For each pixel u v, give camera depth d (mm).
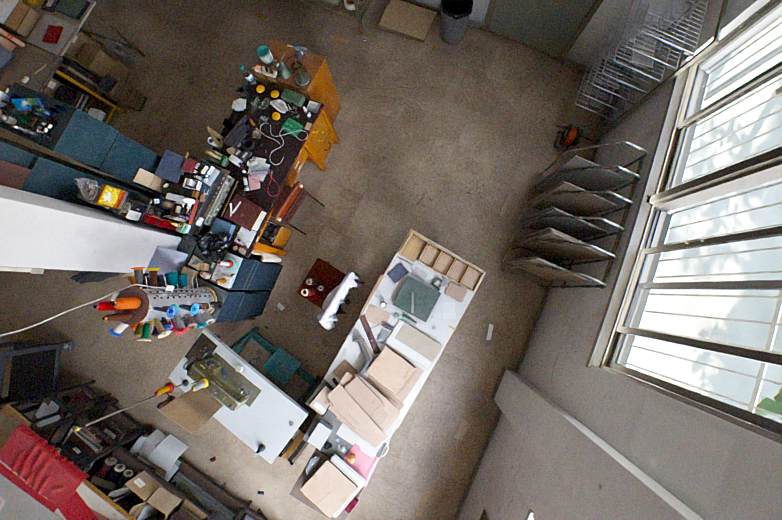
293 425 2359
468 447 3064
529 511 1932
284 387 3119
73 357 3130
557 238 2371
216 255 2353
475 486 2860
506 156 3403
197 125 3430
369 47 3546
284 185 2657
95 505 2143
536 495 1974
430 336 2441
